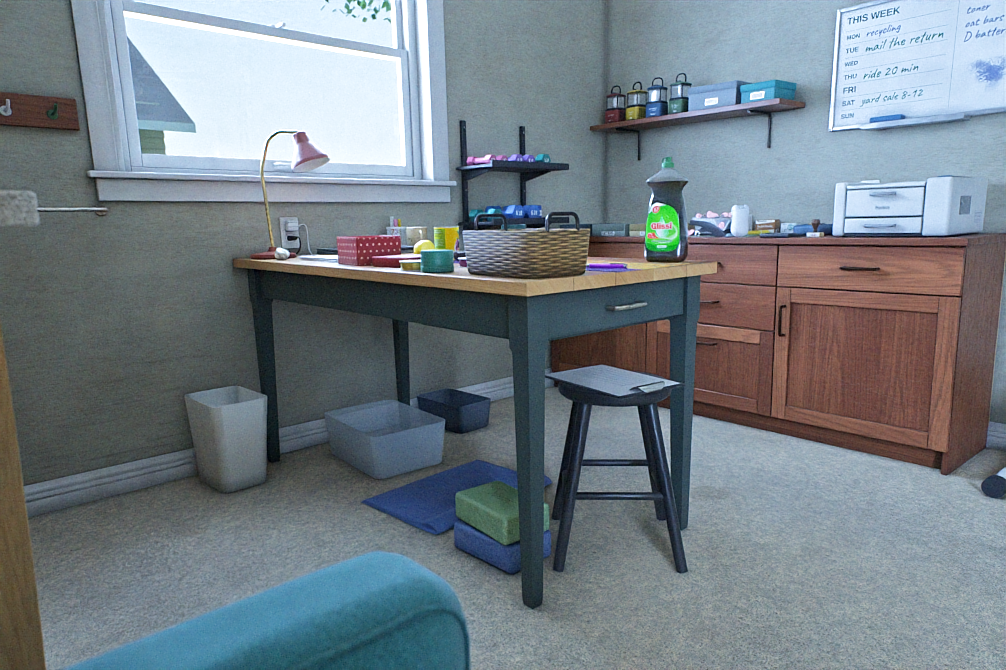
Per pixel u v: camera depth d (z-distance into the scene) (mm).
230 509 2211
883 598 1643
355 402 2938
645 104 3469
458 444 2786
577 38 3565
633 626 1541
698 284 1891
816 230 2617
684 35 3368
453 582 1738
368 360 2957
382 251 2044
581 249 1560
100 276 2267
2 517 699
